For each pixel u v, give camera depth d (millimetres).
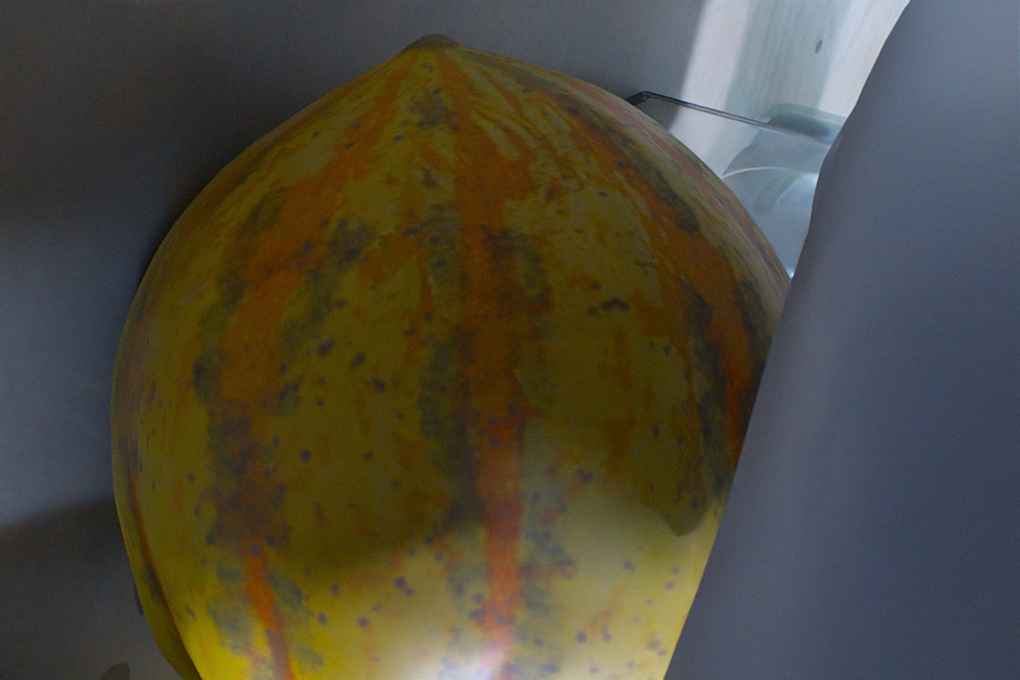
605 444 168
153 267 197
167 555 181
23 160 190
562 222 177
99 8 193
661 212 184
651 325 173
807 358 60
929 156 65
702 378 175
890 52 80
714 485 174
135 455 188
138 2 199
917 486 52
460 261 172
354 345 168
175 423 177
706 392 175
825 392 58
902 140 68
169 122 211
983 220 59
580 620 170
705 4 351
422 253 172
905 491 52
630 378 170
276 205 182
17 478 207
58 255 201
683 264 180
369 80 200
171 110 210
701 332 177
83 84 195
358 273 172
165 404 179
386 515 166
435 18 259
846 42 443
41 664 223
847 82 455
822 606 50
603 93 205
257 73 224
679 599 172
